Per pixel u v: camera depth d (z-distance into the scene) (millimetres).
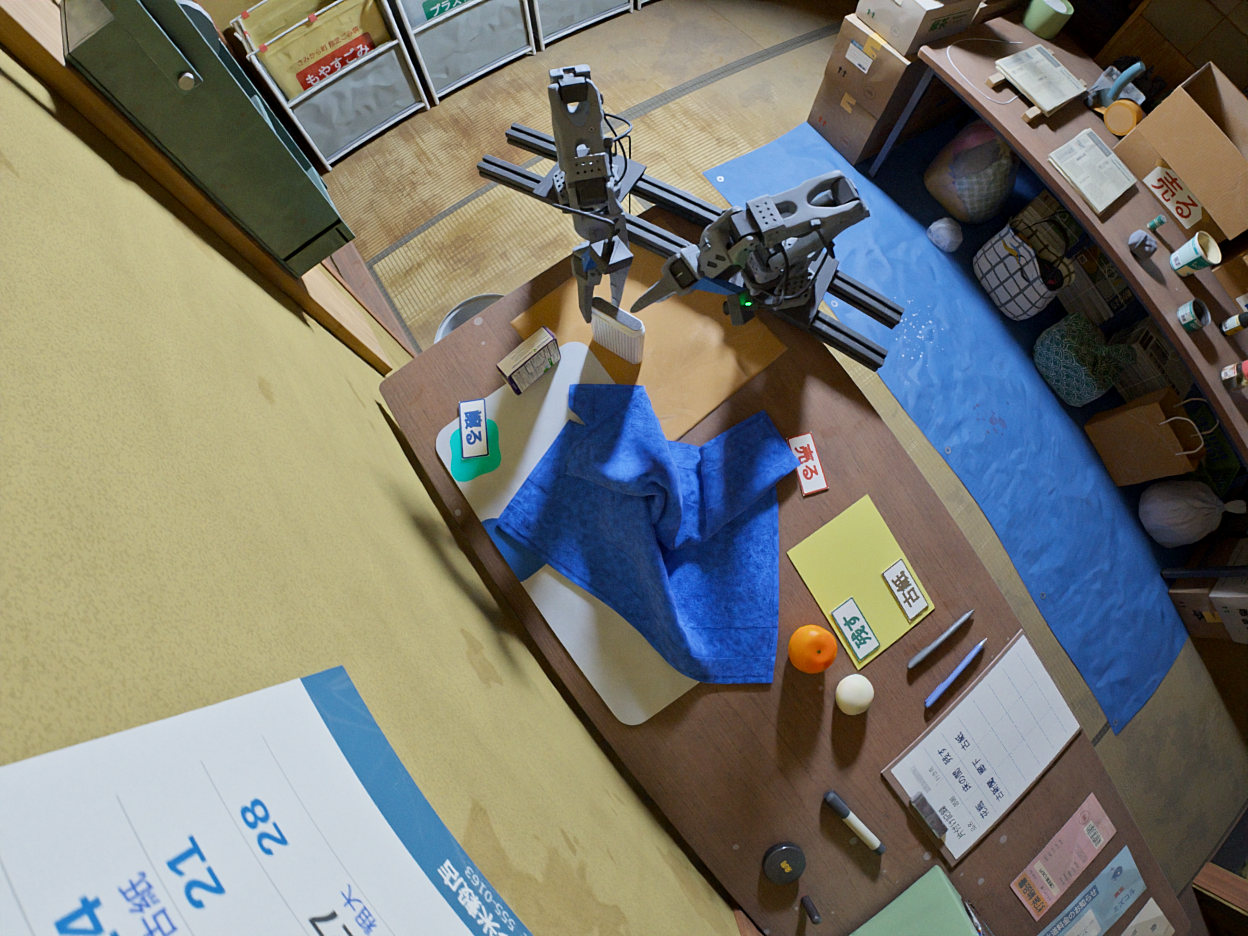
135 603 165
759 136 1722
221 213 461
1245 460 931
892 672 680
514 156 1699
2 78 202
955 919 497
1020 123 1098
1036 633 1363
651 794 648
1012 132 1089
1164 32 1546
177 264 355
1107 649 1339
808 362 775
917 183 1687
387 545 480
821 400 763
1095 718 1297
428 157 1706
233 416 333
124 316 252
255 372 409
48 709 107
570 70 566
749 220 566
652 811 664
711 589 701
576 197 576
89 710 120
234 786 154
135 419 223
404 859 209
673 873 540
